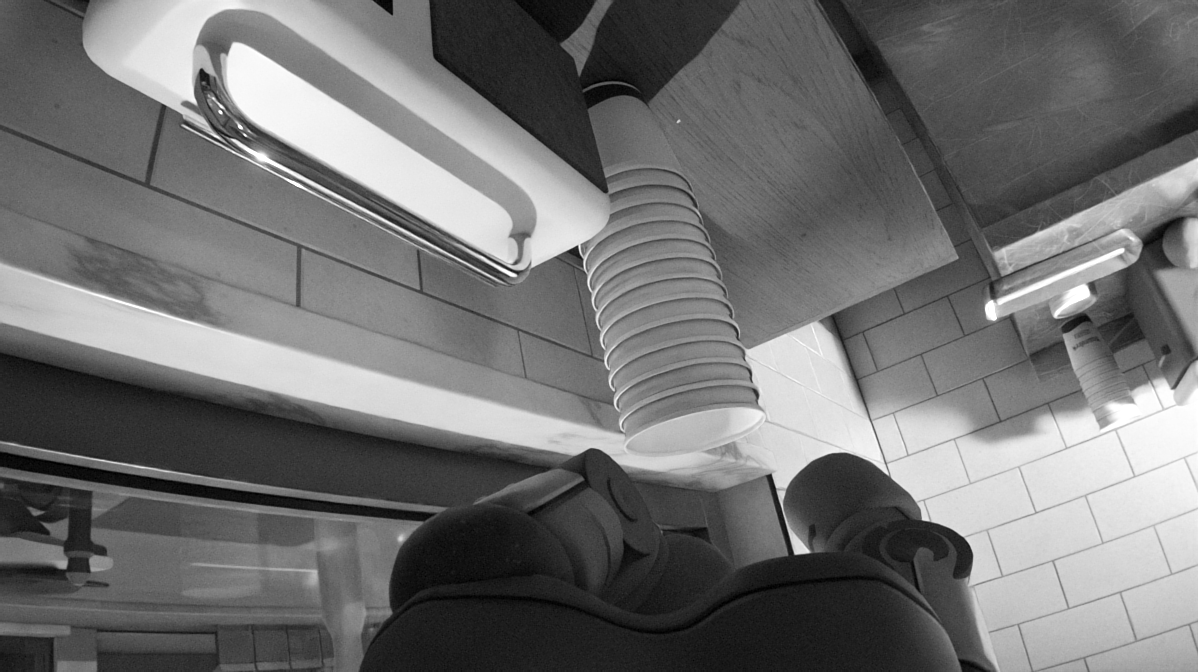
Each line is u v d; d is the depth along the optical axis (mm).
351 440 491
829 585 78
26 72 298
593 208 368
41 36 311
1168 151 757
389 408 470
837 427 1247
